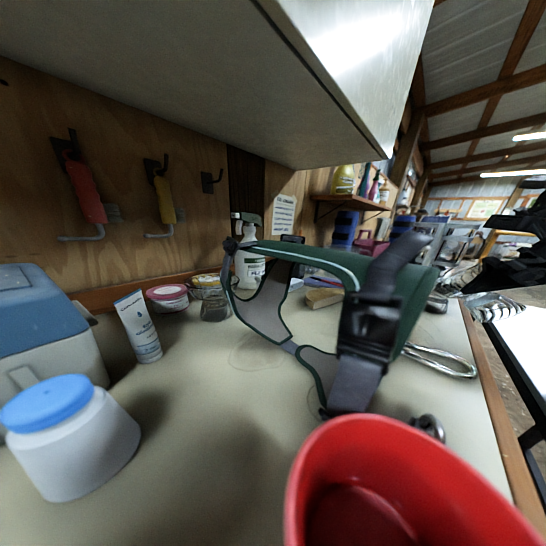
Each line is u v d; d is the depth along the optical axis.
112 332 0.333
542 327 0.466
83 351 0.188
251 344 0.317
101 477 0.144
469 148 3.163
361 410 0.132
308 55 0.217
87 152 0.315
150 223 0.418
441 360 0.298
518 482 0.158
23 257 0.301
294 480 0.096
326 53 0.228
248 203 0.605
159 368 0.260
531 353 0.367
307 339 0.337
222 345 0.311
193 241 0.508
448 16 1.175
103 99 0.309
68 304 0.173
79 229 0.338
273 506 0.140
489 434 0.194
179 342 0.314
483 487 0.098
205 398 0.220
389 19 0.307
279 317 0.346
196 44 0.208
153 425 0.190
